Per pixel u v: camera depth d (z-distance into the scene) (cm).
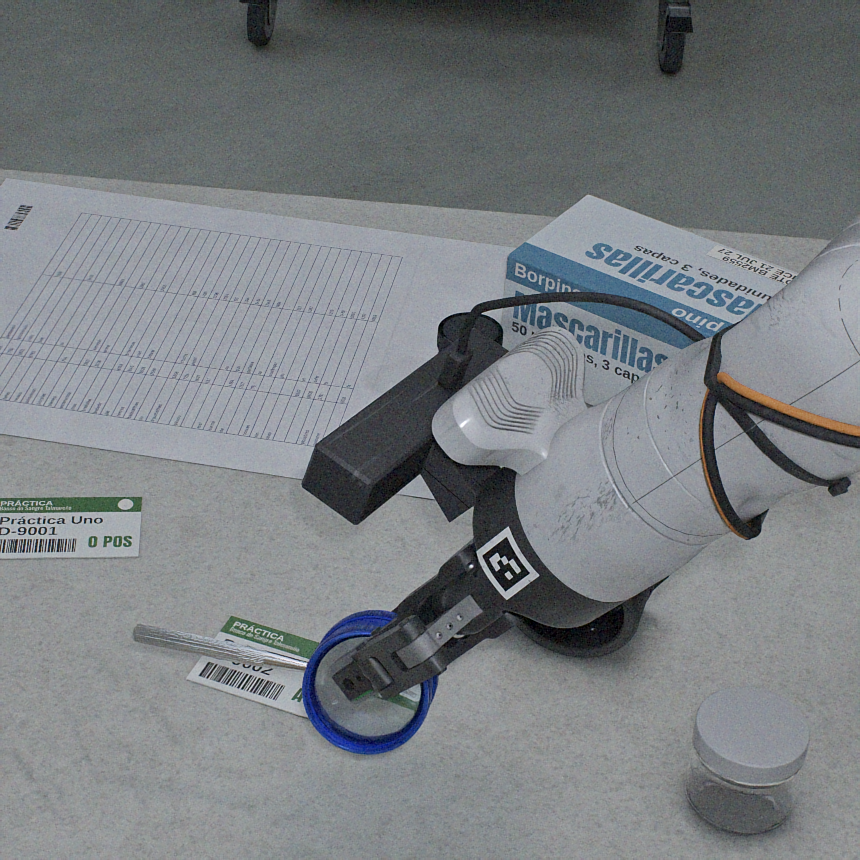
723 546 115.0
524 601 80.8
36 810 96.2
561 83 328.4
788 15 354.3
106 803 96.8
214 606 108.7
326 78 325.6
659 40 330.8
